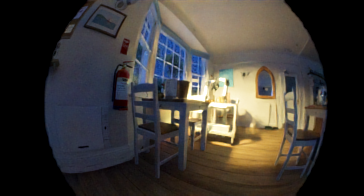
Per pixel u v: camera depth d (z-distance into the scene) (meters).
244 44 2.715
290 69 2.205
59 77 0.317
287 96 0.701
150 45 1.705
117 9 0.649
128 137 1.035
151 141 1.696
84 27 0.400
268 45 2.307
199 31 2.438
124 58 0.927
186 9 1.640
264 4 0.851
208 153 1.358
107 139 0.745
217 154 1.318
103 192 0.389
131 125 1.128
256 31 1.901
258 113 2.955
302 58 1.720
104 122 0.730
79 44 0.438
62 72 0.342
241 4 1.180
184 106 0.927
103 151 0.739
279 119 2.519
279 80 2.516
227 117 2.122
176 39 2.312
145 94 1.631
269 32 1.698
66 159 0.310
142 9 0.952
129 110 1.074
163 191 0.617
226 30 2.236
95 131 0.648
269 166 0.806
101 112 0.708
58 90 0.327
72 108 0.457
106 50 0.728
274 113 2.636
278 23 1.166
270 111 2.721
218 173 0.879
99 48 0.655
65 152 0.313
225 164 1.044
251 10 1.241
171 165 1.027
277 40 1.844
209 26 2.189
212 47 3.287
